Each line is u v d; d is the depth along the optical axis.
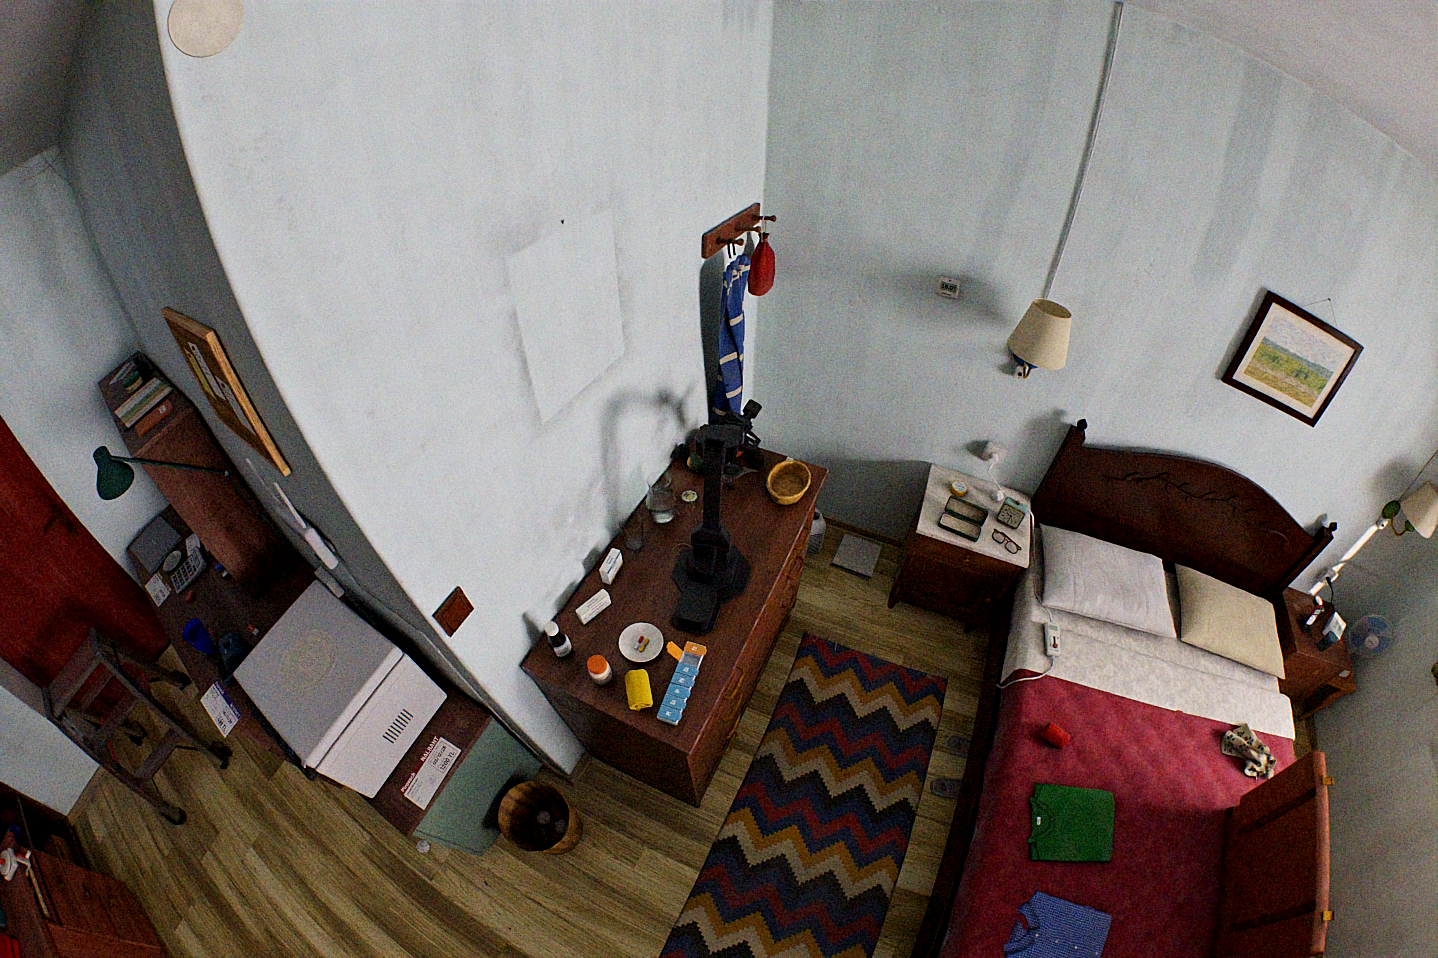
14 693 0.745
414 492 0.778
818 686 2.059
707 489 1.233
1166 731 1.334
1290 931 0.499
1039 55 1.077
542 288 0.923
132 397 1.037
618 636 1.289
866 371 2.052
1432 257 0.660
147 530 1.455
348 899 1.224
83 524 1.167
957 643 2.203
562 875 1.461
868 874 1.498
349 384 0.604
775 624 1.892
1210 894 0.884
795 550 1.738
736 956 1.287
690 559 1.375
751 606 1.371
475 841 1.366
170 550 1.416
